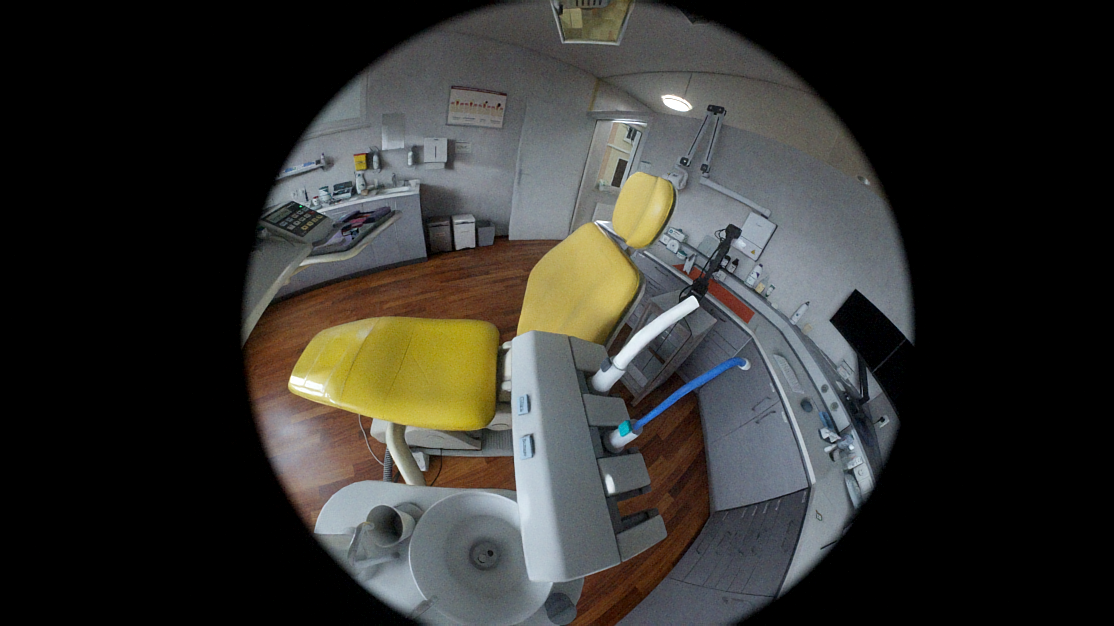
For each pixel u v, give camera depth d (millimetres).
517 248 2952
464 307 1832
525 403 204
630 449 220
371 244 1610
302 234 245
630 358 223
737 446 1005
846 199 695
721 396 1336
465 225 2389
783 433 734
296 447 548
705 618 263
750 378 1112
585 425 205
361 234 442
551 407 206
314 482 498
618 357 230
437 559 187
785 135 1329
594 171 3187
